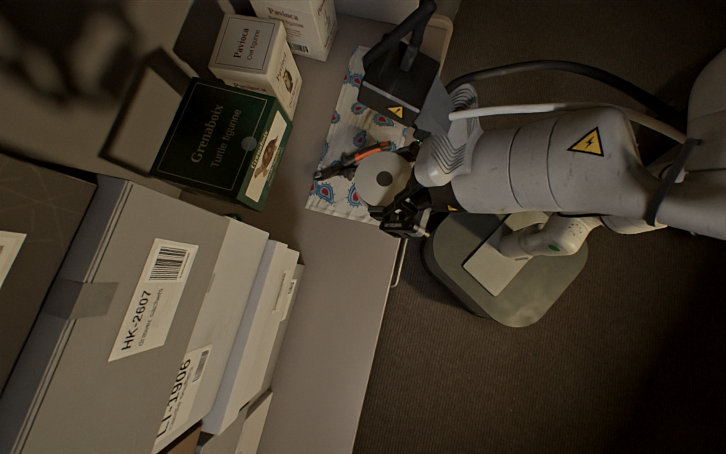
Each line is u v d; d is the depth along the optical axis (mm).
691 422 1152
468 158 224
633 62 1476
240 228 305
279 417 546
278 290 434
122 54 449
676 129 178
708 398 1169
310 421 545
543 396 1171
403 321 1229
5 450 134
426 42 708
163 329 213
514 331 1221
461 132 217
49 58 365
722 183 127
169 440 270
